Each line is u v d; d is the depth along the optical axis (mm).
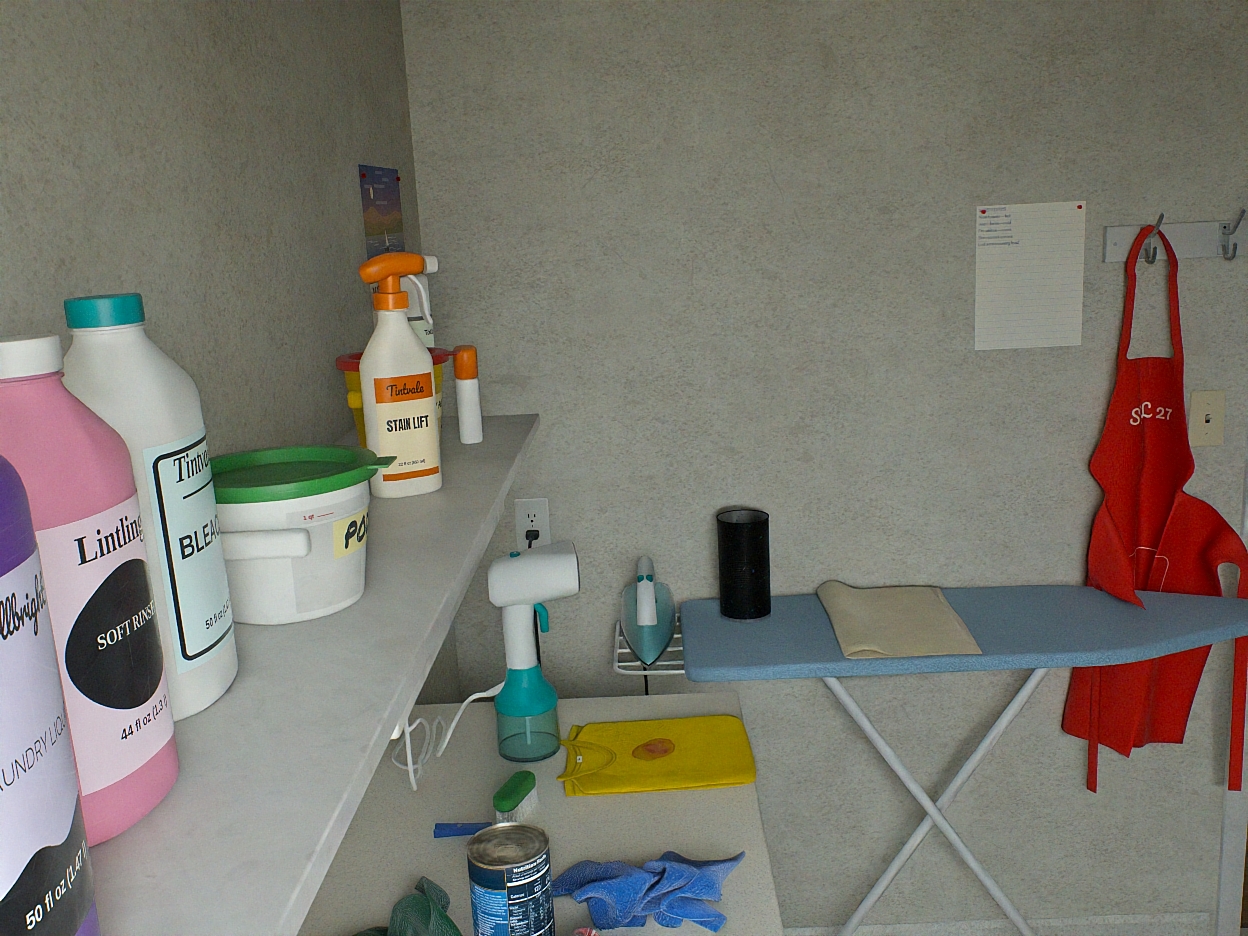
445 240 2324
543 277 2337
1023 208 2294
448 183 2300
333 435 1631
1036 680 2290
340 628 885
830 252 2319
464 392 1549
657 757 1656
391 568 1029
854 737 2542
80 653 568
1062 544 2442
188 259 1146
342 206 1736
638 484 2427
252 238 1334
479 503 1242
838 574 2463
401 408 1263
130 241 1019
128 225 1017
